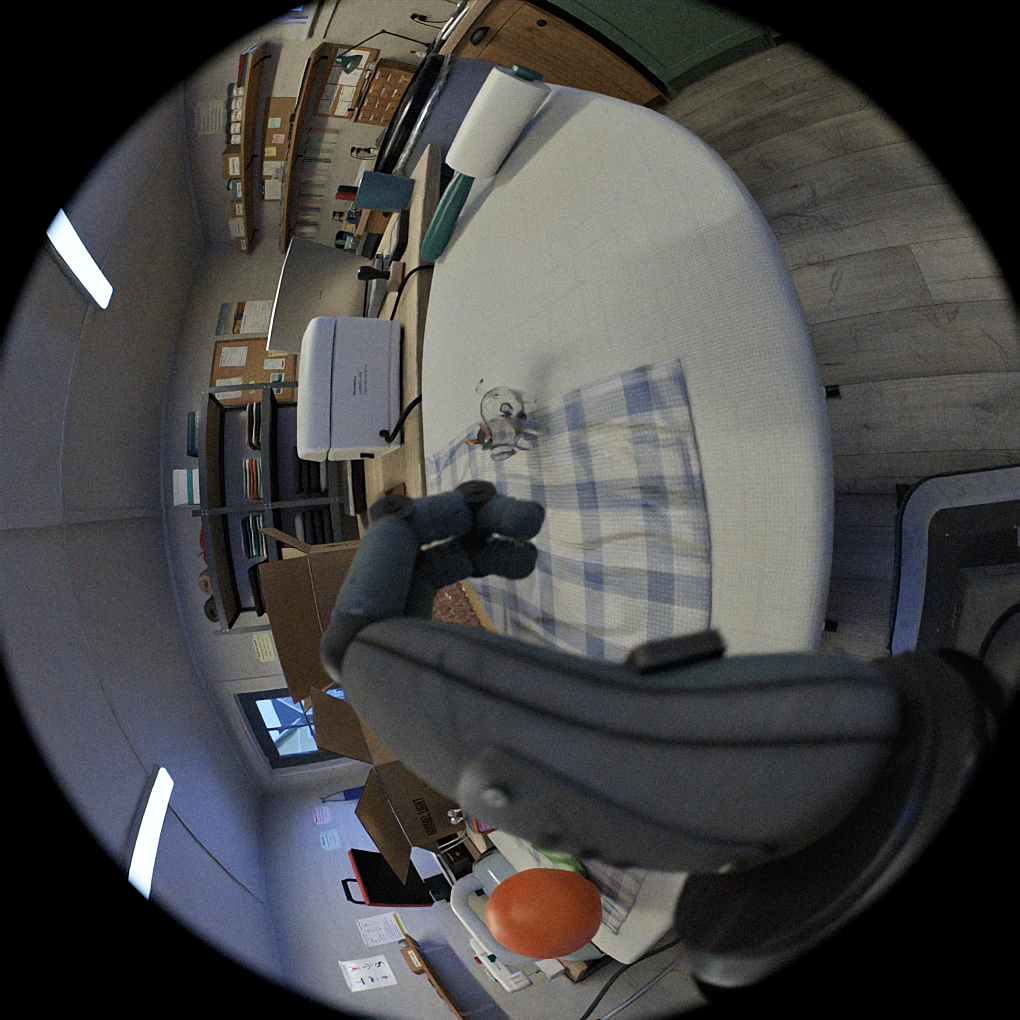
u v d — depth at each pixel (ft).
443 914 2.807
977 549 0.564
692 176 0.271
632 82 1.693
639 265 0.391
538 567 0.670
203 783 2.856
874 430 1.591
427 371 1.135
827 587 0.260
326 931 1.716
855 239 1.194
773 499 0.295
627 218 0.384
